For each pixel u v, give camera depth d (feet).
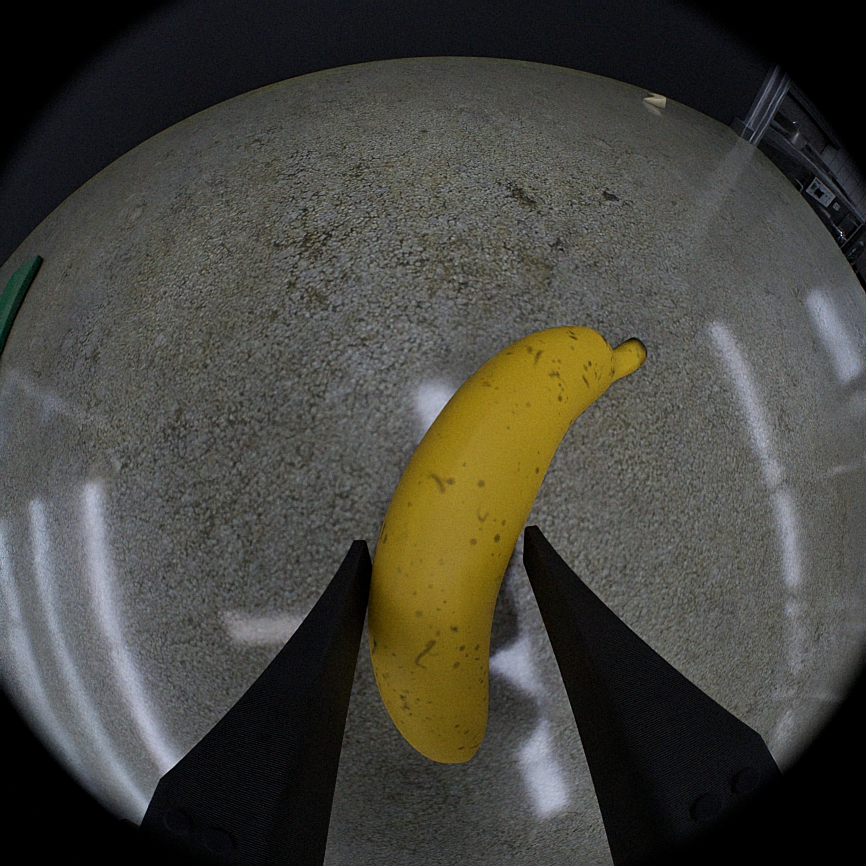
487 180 0.529
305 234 0.482
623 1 0.436
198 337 0.428
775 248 0.567
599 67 0.877
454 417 0.270
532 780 0.258
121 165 0.680
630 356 0.379
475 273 0.458
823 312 0.514
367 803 0.245
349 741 0.280
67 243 0.553
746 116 0.878
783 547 0.337
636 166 0.594
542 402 0.276
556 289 0.453
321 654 0.166
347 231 0.482
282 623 0.324
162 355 0.420
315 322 0.432
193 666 0.297
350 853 0.199
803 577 0.315
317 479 0.374
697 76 0.747
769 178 0.801
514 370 0.281
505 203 0.508
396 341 0.424
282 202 0.511
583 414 0.399
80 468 0.364
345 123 0.610
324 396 0.402
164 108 0.655
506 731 0.287
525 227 0.491
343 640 0.196
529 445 0.264
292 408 0.397
